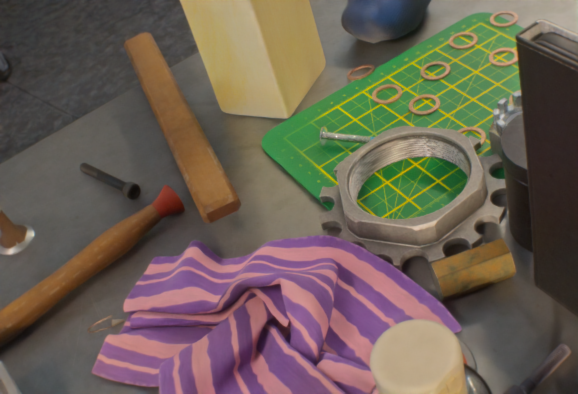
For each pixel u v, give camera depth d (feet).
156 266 1.847
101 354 1.663
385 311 1.581
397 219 1.647
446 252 1.668
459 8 2.340
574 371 1.383
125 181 2.132
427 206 1.761
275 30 2.020
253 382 1.529
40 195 2.188
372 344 1.510
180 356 1.567
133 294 1.769
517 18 2.195
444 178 1.812
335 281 1.618
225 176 1.846
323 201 1.851
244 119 2.198
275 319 1.632
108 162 2.217
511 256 1.530
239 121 2.197
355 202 1.737
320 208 1.863
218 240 1.872
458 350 0.996
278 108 2.125
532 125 1.262
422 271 1.648
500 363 1.439
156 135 2.251
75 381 1.664
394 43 2.287
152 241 1.928
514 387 1.348
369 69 2.222
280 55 2.057
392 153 1.865
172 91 2.160
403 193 1.810
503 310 1.523
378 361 1.012
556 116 1.194
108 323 1.765
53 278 1.818
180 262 1.761
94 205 2.091
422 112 1.994
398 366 0.999
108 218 2.036
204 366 1.527
